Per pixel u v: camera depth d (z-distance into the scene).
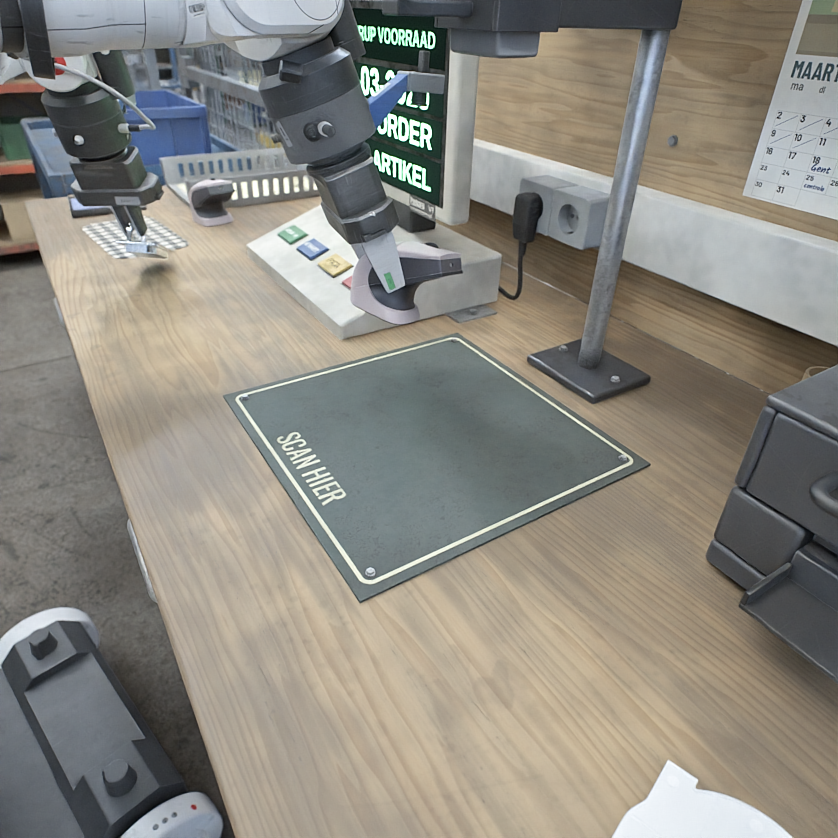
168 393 0.703
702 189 0.737
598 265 0.687
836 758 0.377
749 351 0.744
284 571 0.488
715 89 0.690
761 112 0.656
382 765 0.366
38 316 2.897
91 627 1.336
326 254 0.966
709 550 0.494
